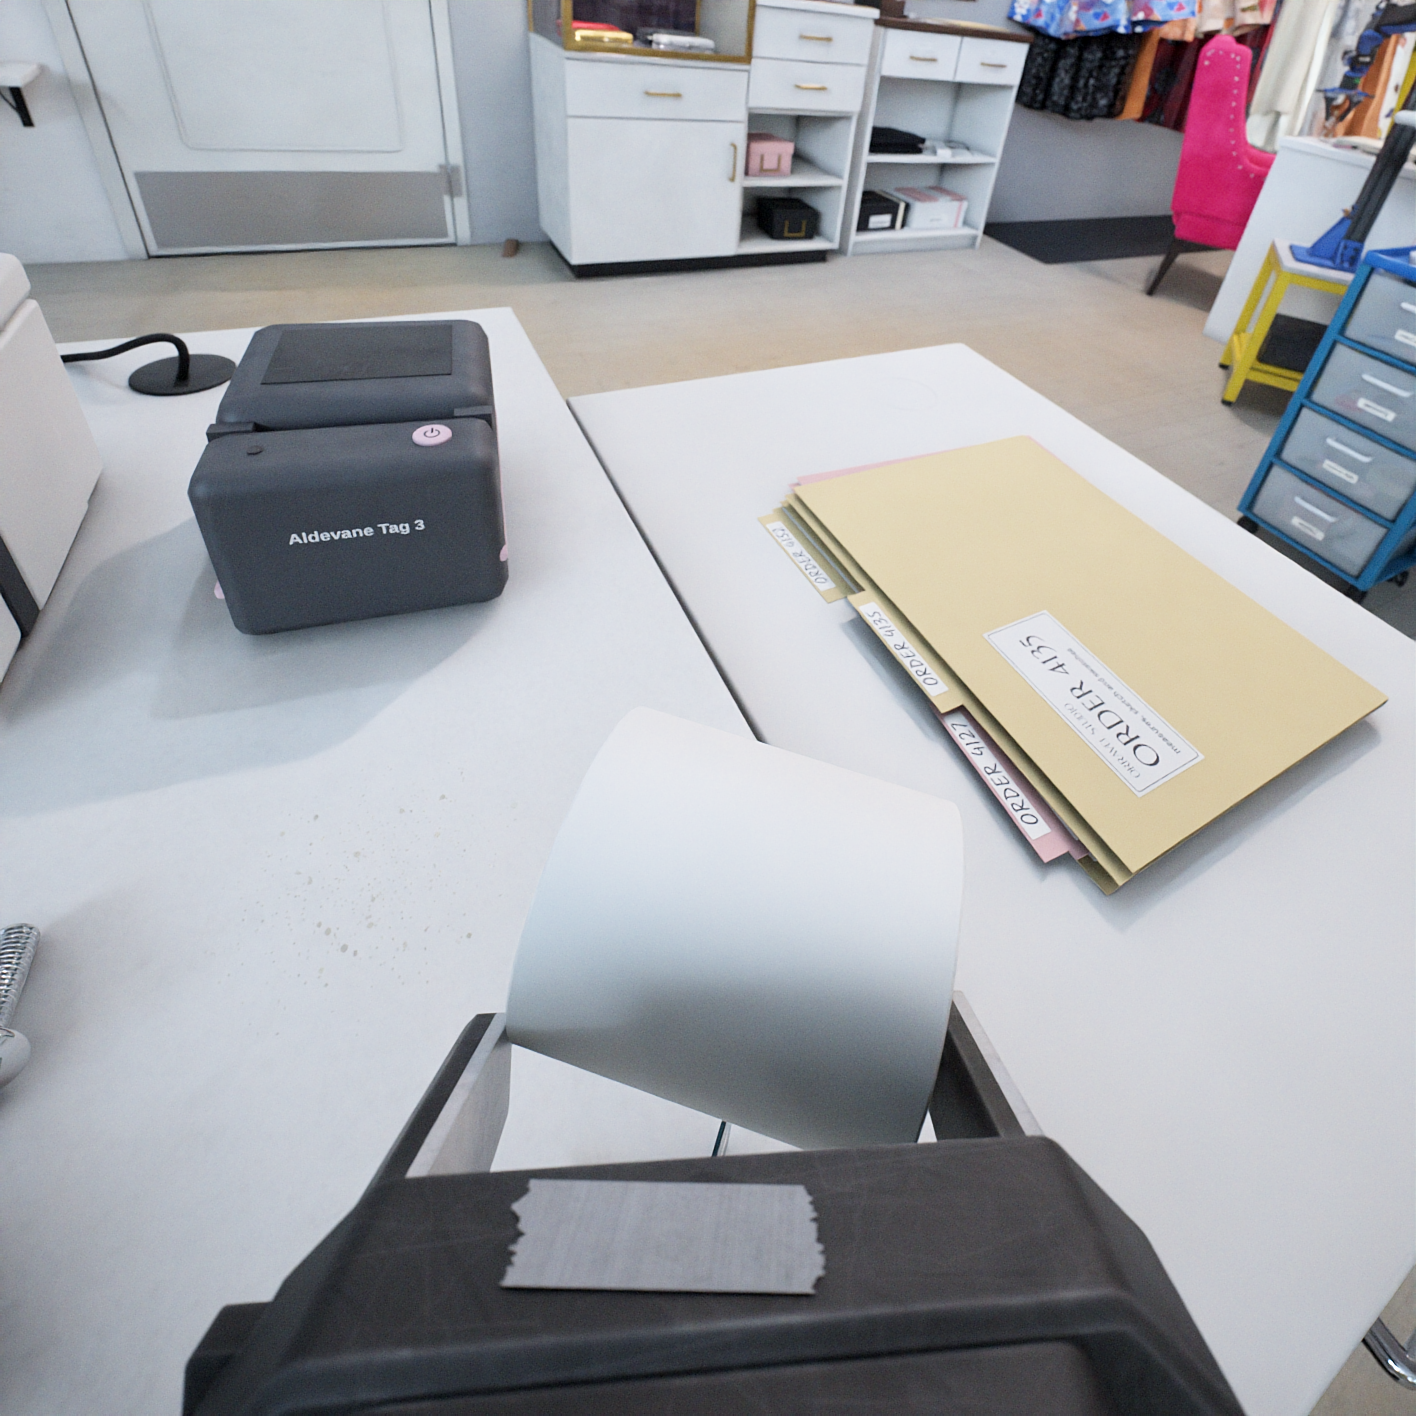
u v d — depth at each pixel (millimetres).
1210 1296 232
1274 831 370
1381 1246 246
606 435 590
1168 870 346
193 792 291
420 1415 77
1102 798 354
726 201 2835
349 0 2376
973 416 692
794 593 468
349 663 349
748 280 2956
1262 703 417
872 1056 138
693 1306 85
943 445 641
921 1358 83
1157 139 4498
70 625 348
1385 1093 282
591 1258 90
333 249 2698
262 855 275
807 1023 140
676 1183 100
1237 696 419
